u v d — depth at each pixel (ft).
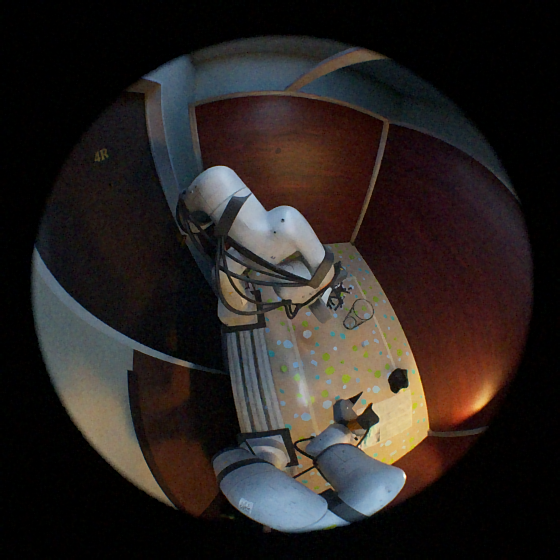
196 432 1.164
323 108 0.989
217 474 0.238
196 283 3.539
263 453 0.812
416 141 0.814
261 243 0.729
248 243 0.729
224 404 2.461
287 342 1.949
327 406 1.440
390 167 1.494
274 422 1.243
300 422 1.329
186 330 2.555
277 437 1.104
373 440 1.036
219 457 0.409
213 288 4.759
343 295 2.327
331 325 2.086
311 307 1.220
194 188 0.568
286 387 1.604
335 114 1.057
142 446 0.312
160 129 1.018
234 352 1.725
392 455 0.762
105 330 0.597
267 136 1.297
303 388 1.594
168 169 1.724
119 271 1.081
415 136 0.772
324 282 0.901
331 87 1.749
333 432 0.752
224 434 1.799
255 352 1.860
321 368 1.740
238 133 1.187
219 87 1.415
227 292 1.419
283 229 0.700
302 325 2.090
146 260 1.646
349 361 1.774
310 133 1.315
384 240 2.179
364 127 1.181
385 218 2.017
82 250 0.501
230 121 1.022
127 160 0.814
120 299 1.059
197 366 2.049
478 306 0.666
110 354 0.574
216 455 0.441
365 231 2.622
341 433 0.730
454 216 0.837
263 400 1.499
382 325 2.055
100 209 0.657
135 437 0.330
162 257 2.102
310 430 1.257
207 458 0.951
